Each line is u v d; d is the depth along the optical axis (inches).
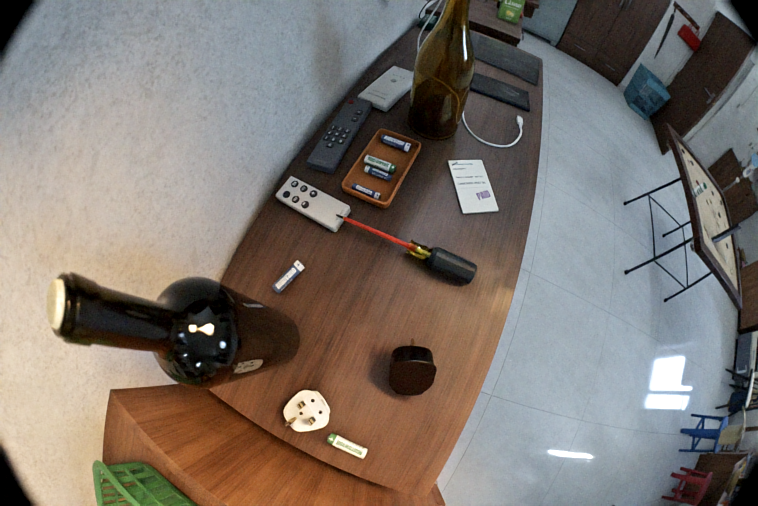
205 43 6.20
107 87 3.65
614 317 41.67
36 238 2.75
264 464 9.55
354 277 13.23
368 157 14.77
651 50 44.68
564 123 59.37
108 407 6.13
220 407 12.56
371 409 11.16
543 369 39.16
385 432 10.78
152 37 4.09
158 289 9.16
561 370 38.88
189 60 6.06
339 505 8.73
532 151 16.21
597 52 66.07
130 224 6.78
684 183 24.50
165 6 3.68
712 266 18.83
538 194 50.66
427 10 23.22
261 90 10.53
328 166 14.64
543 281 44.46
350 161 15.52
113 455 5.23
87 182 4.38
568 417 35.67
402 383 10.50
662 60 43.74
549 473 31.90
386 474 10.00
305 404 10.52
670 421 30.54
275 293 12.91
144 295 8.35
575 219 48.95
